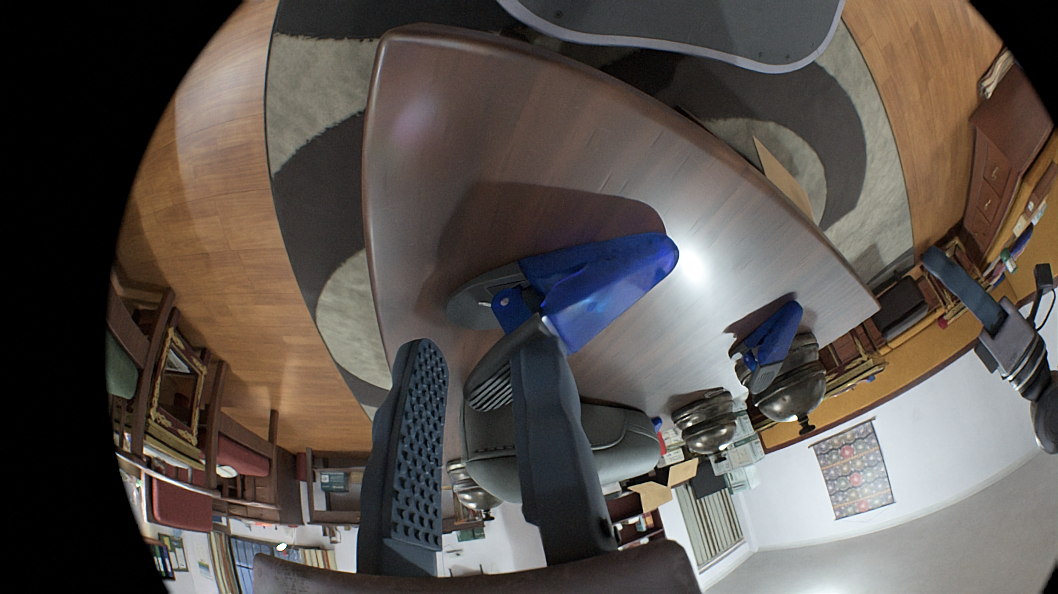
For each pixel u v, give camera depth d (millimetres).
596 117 57
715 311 164
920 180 746
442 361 107
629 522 3266
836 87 428
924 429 2256
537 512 51
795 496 3787
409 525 57
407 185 57
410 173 54
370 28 182
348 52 198
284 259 475
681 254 111
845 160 665
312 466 1726
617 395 263
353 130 334
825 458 3450
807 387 242
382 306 89
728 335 204
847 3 193
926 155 603
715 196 87
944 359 2040
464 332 119
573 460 57
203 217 201
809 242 122
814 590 2107
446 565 2316
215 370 579
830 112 505
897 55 268
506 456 154
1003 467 1070
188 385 490
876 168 692
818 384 243
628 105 55
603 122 58
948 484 1785
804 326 240
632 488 3271
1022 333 63
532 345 82
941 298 1525
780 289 160
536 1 149
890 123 504
